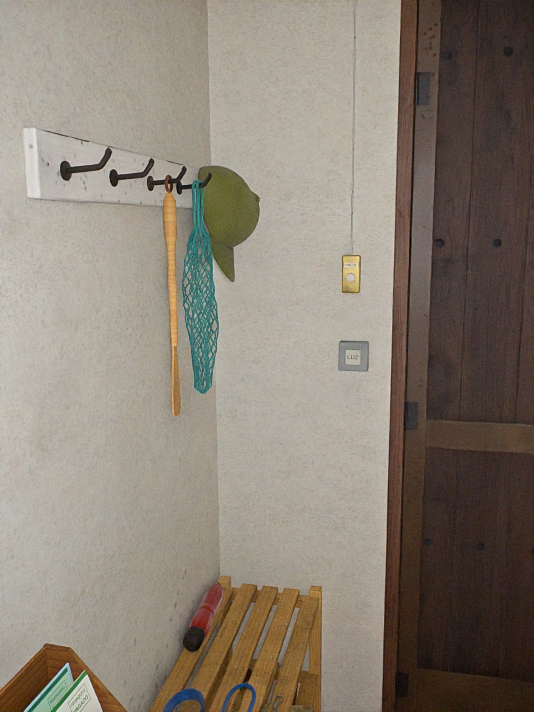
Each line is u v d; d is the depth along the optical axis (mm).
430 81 1530
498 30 1489
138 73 1233
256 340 1729
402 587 1770
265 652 1513
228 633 1584
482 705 1790
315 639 1760
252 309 1716
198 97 1562
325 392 1714
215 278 1722
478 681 1780
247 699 1363
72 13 997
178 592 1543
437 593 1761
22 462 909
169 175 1235
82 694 847
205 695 1376
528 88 1580
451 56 1603
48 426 971
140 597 1325
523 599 1808
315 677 1763
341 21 1544
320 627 1753
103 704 878
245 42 1599
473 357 1720
